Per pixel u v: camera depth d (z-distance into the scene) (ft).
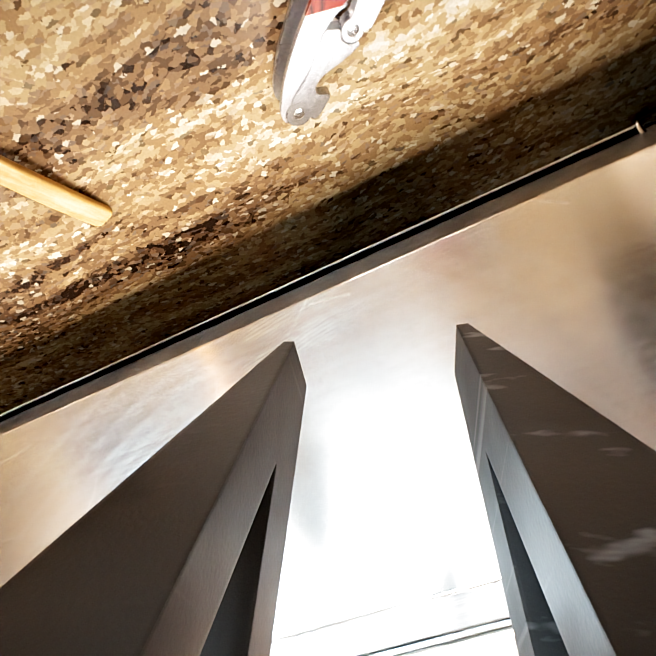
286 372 0.245
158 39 0.683
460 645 0.710
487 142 0.974
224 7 0.668
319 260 1.158
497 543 0.221
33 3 0.616
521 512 0.172
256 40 0.714
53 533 0.864
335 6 0.648
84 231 0.930
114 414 0.886
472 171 1.031
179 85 0.742
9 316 1.077
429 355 0.726
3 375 1.252
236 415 0.210
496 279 0.723
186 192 0.909
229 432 0.201
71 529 0.169
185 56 0.710
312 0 0.635
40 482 0.902
